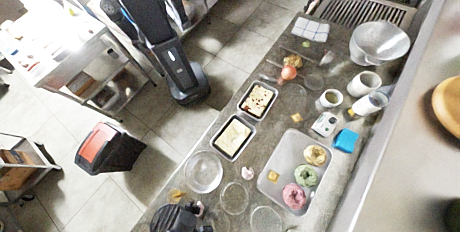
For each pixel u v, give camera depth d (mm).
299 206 610
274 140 756
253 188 689
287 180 686
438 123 197
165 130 1797
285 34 992
